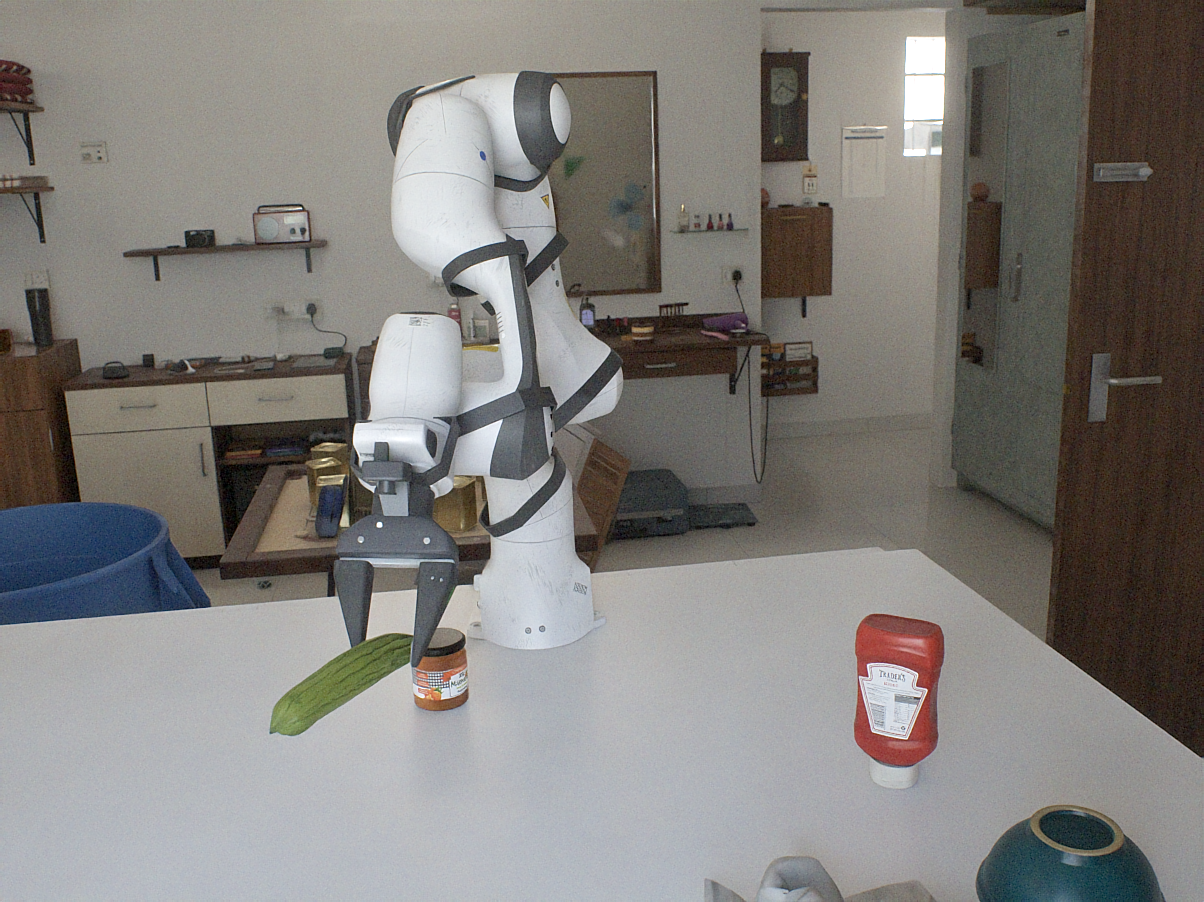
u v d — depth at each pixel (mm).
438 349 1059
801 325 6052
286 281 4524
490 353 1383
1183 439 2546
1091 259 2416
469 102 1200
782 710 1265
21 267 4359
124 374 4207
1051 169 4111
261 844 1039
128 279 4431
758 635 1468
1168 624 2661
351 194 4480
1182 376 2508
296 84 4349
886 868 973
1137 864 877
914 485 5217
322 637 1507
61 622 1591
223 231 4441
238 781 1150
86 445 4175
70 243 4366
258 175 4410
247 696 1341
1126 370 2489
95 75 4232
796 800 1085
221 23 4255
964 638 1435
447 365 1061
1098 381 2483
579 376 1397
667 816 1066
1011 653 1386
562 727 1244
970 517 4729
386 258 4561
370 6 4320
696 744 1198
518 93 1246
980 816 1044
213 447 4267
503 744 1211
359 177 4469
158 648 1486
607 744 1204
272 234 4350
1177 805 1045
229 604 4039
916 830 1027
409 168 1169
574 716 1268
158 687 1370
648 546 4512
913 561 1715
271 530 2784
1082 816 926
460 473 1149
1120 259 2423
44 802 1117
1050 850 882
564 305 1399
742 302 4823
